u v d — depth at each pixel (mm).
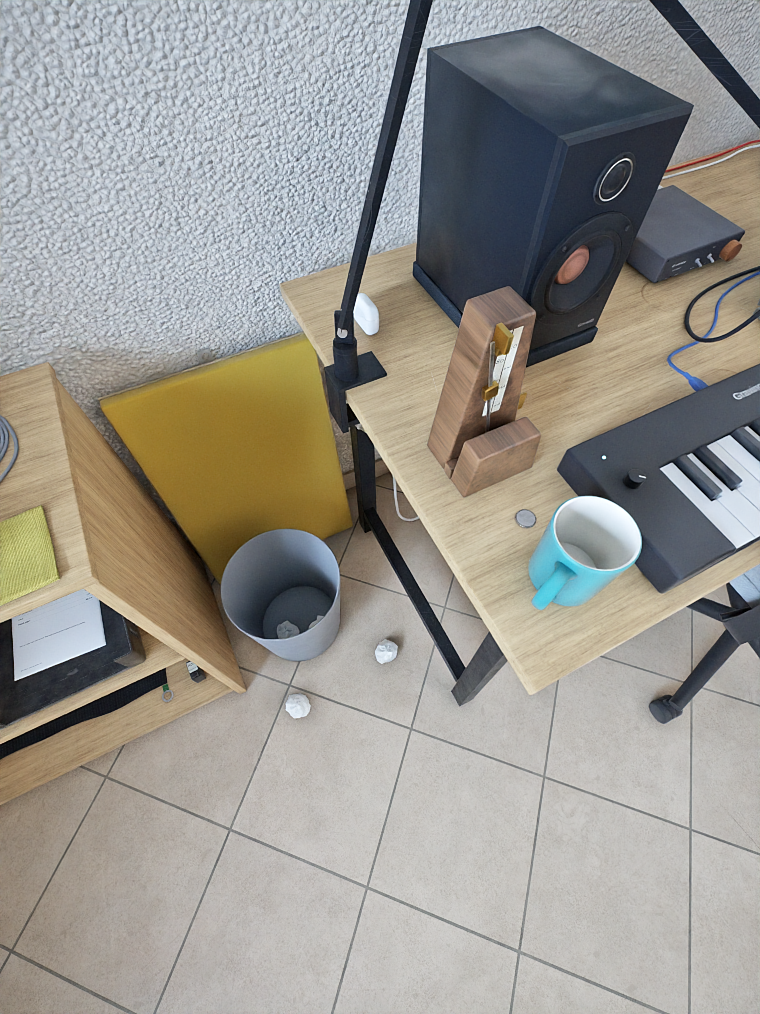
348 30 613
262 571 1159
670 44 825
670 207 796
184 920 944
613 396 646
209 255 751
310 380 981
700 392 588
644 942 923
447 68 525
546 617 492
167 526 1071
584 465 534
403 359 684
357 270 506
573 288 601
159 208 671
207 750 1096
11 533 562
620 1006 879
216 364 888
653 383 658
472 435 549
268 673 1182
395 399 645
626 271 785
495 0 660
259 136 659
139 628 854
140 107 580
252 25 569
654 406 636
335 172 740
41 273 668
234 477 1064
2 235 616
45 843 1009
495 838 1009
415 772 1071
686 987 891
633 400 642
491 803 1040
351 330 595
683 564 472
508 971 903
